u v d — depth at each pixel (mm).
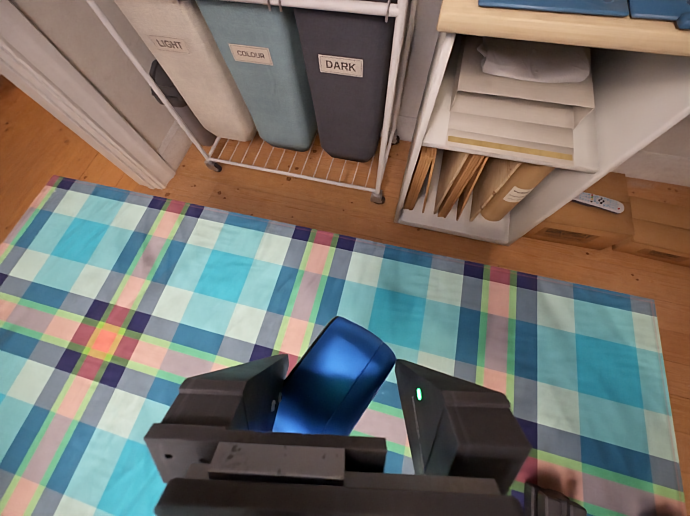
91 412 375
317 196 1362
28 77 866
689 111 505
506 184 944
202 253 454
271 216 1335
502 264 1181
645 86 602
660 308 1079
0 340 419
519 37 447
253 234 461
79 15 938
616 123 662
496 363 368
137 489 339
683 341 1032
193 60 897
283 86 901
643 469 318
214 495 73
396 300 407
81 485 344
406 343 384
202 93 1026
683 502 306
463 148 732
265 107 1009
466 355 374
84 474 349
